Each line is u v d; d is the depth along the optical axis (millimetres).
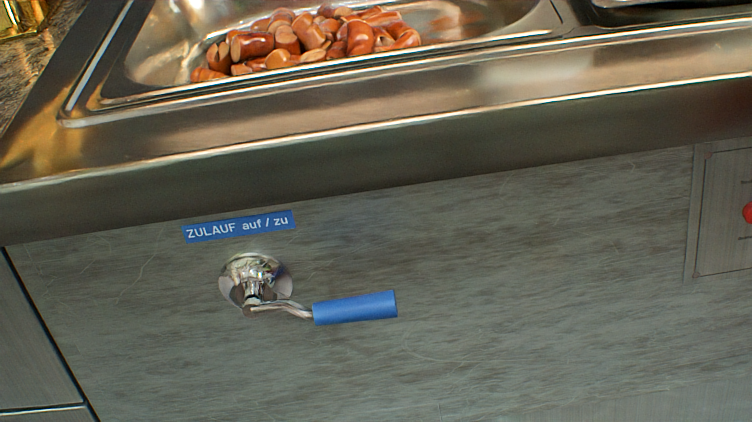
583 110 445
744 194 500
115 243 506
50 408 600
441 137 452
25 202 466
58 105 541
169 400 594
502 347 573
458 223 506
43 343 556
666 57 466
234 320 548
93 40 628
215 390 589
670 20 503
